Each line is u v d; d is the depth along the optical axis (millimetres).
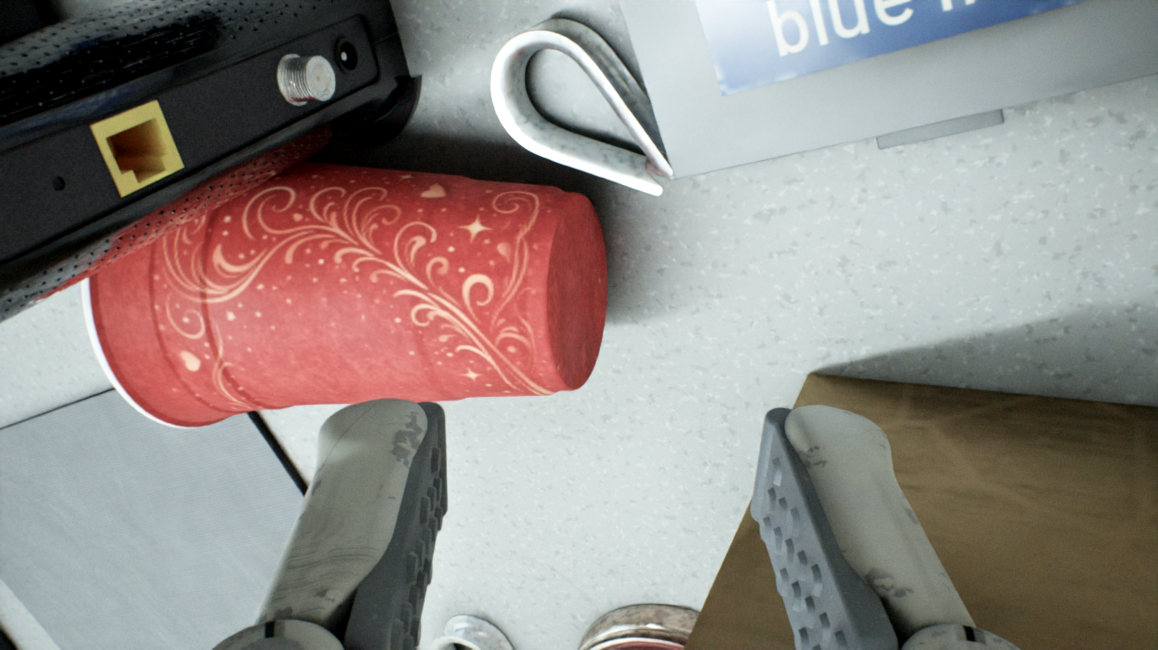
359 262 227
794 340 253
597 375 286
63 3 298
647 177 235
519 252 221
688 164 221
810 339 251
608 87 227
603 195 255
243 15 214
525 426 308
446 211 230
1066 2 177
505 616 360
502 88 239
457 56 252
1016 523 198
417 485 101
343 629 88
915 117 196
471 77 254
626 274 264
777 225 239
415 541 98
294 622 84
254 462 368
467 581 359
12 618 524
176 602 442
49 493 438
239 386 248
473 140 263
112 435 396
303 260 230
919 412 234
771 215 239
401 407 110
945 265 228
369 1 245
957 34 186
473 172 268
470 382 235
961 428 227
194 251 235
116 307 238
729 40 203
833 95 201
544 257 221
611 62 235
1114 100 198
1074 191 209
